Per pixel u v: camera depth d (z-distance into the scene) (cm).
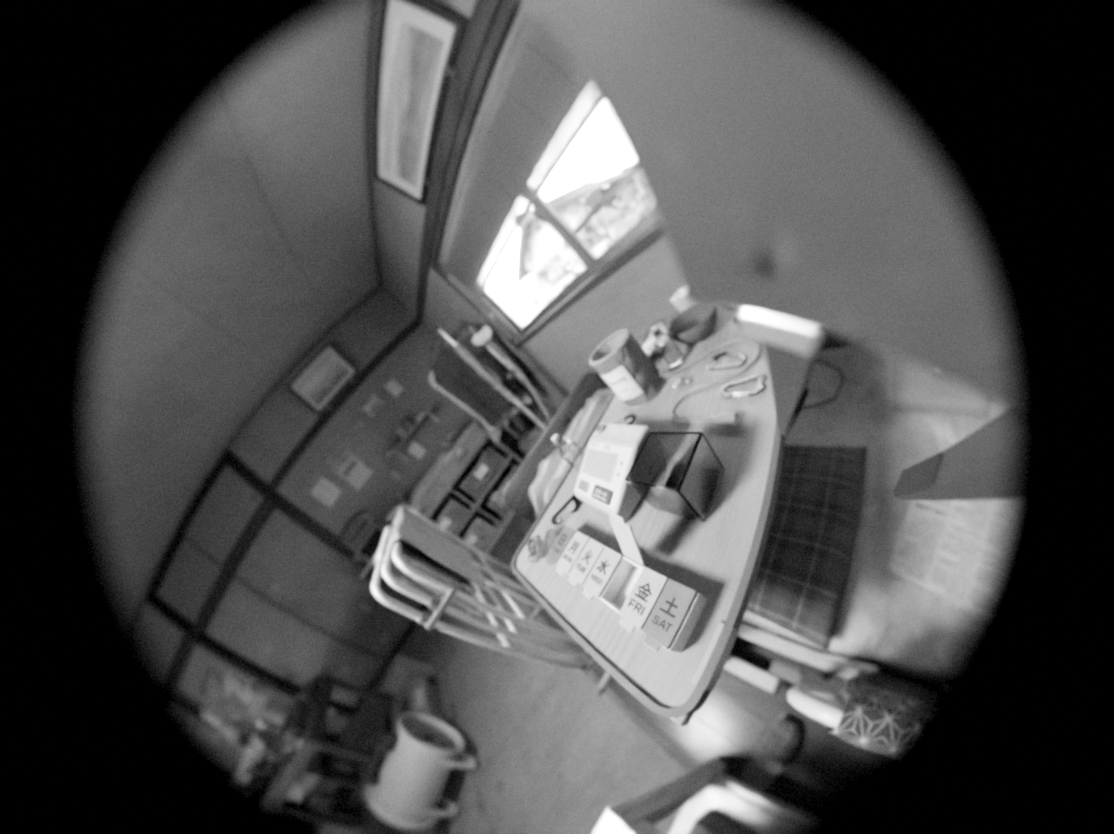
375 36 37.7
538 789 53.7
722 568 21.4
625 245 86.9
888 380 38.3
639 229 78.9
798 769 23.6
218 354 92.7
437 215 110.5
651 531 31.0
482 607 56.3
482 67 45.1
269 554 150.8
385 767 57.3
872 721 7.6
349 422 198.1
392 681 120.9
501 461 220.3
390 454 202.6
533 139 64.6
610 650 23.3
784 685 40.6
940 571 16.1
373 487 204.9
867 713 8.4
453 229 116.9
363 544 178.4
